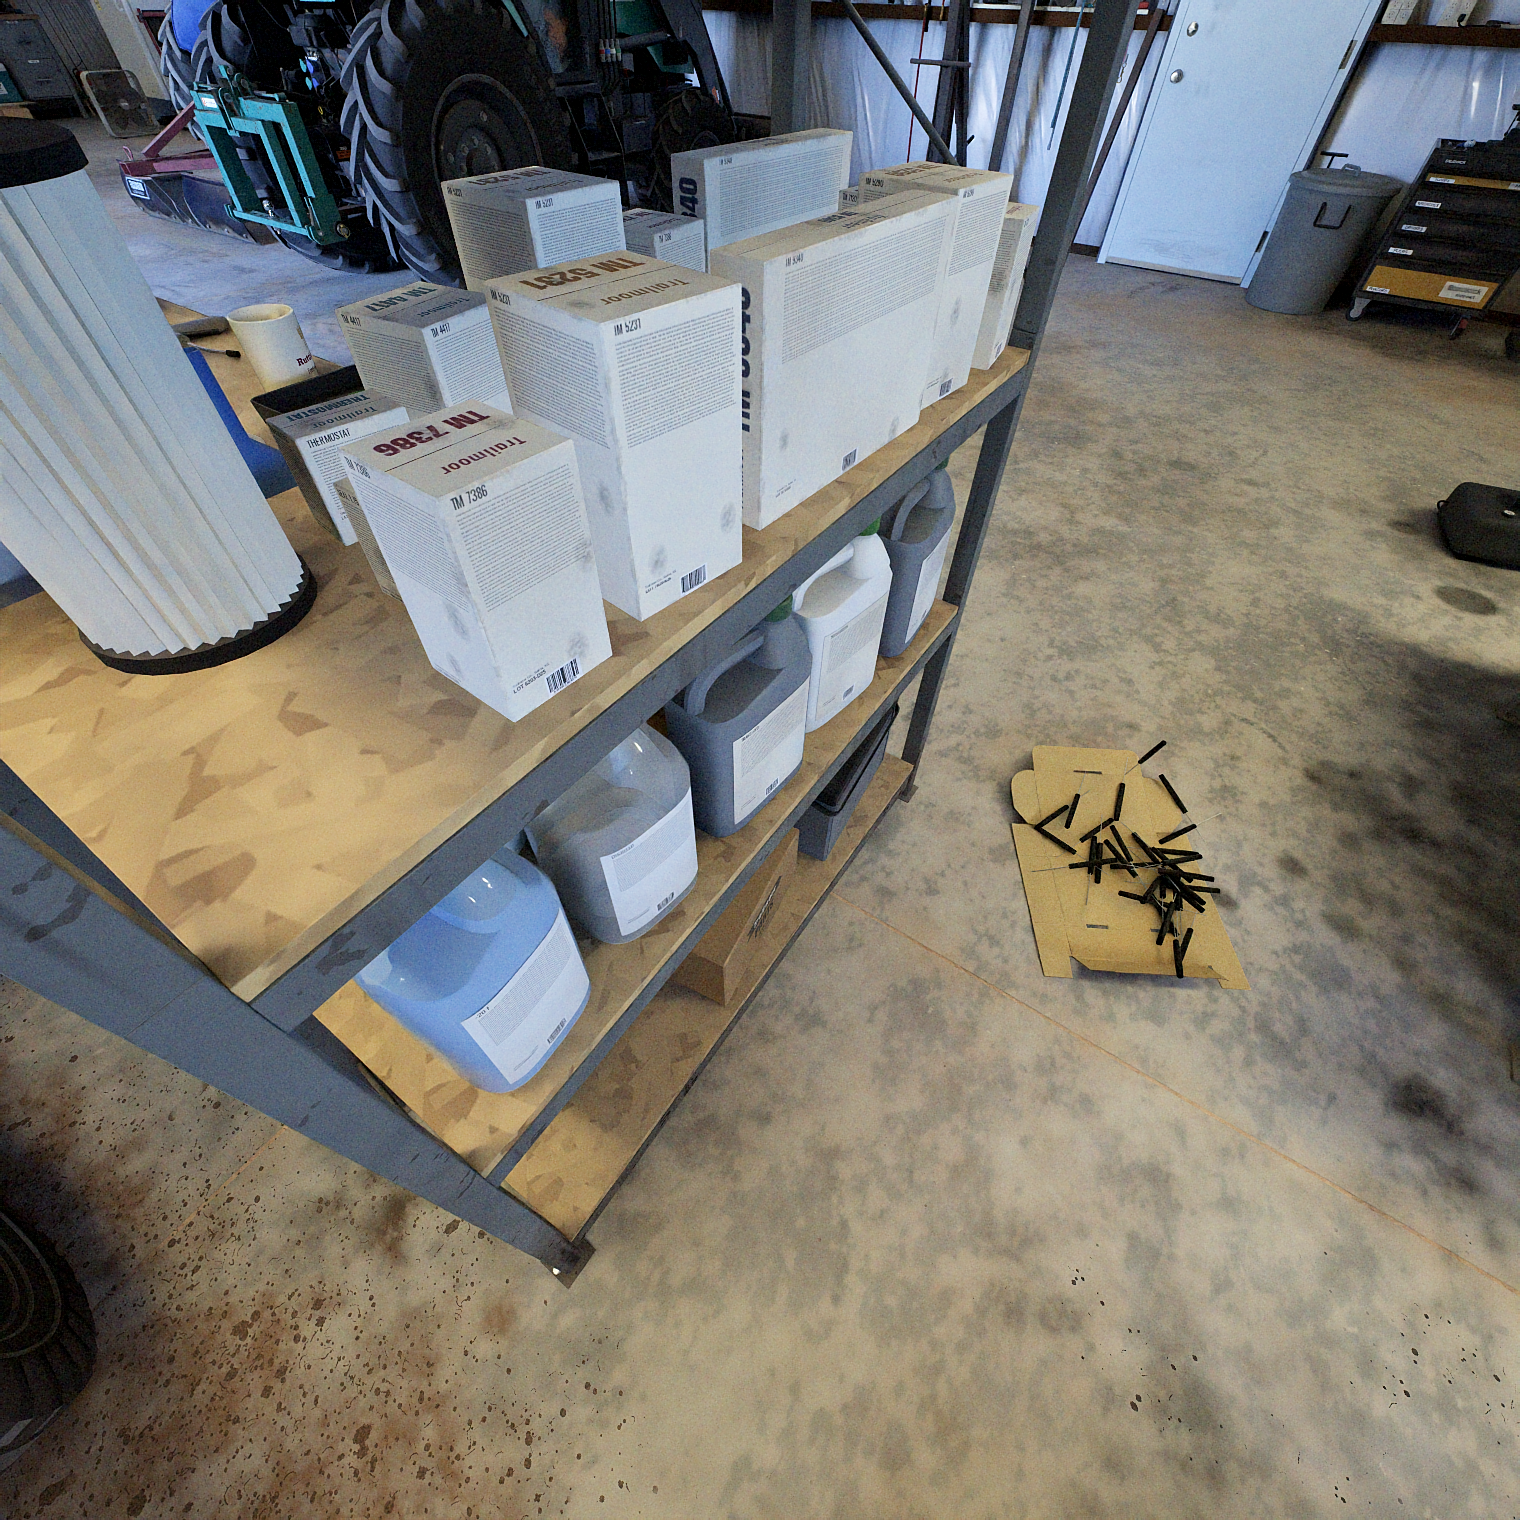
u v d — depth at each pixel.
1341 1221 1.114
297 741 0.439
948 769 1.742
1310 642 2.113
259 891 0.367
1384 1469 0.927
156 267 4.510
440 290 0.625
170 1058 0.319
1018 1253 1.078
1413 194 3.751
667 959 0.809
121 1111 1.187
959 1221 1.104
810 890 1.364
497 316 0.434
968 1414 0.955
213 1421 0.936
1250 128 4.224
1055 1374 0.984
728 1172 1.144
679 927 0.821
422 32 3.050
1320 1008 1.348
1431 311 4.377
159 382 0.400
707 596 0.551
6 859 0.233
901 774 1.569
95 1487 0.894
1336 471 2.881
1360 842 1.615
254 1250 1.062
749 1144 1.172
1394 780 1.746
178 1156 1.144
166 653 0.472
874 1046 1.284
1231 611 2.212
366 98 3.071
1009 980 1.374
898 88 0.860
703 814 0.873
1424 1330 1.025
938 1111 1.212
